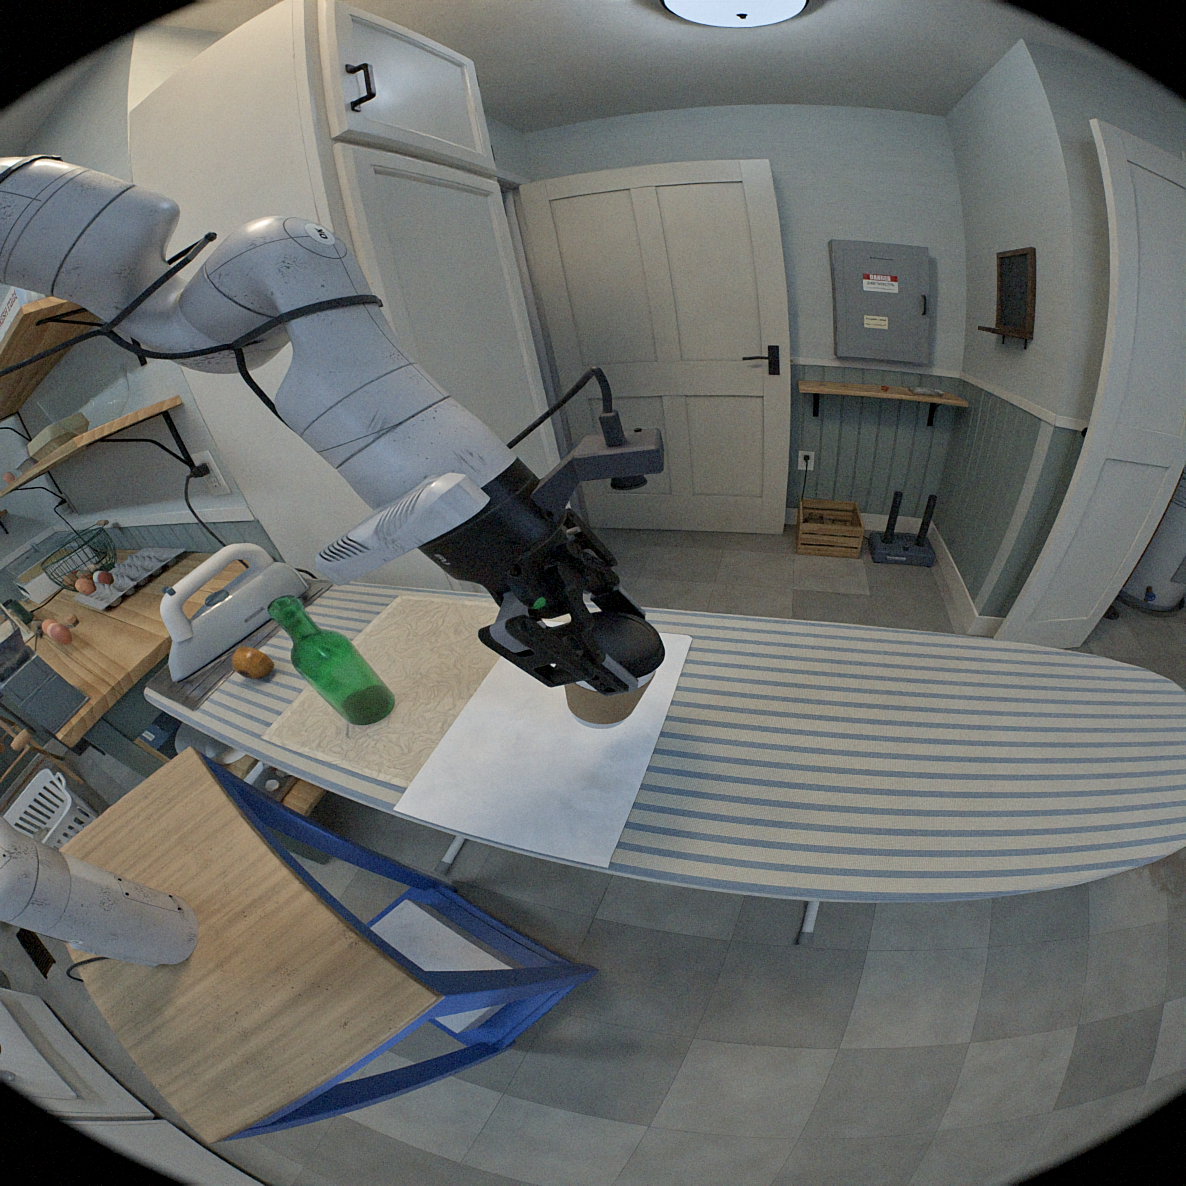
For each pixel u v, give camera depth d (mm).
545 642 230
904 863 277
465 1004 260
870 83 496
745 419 1873
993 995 485
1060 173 369
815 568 1987
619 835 342
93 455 825
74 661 630
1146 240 350
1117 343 587
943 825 297
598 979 740
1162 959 329
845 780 356
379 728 464
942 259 1160
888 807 324
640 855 325
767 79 597
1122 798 255
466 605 639
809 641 509
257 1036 156
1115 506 914
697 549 2217
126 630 702
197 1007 166
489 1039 524
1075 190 381
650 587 1999
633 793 376
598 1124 373
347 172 309
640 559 2194
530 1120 383
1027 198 561
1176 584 1251
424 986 226
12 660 405
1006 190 624
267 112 198
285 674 552
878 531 2200
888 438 1852
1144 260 396
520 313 745
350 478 206
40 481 1072
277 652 594
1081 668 396
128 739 595
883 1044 464
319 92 190
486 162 495
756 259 1322
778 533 2244
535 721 456
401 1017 196
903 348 1454
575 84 684
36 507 1227
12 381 511
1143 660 1197
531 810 370
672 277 1468
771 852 311
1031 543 1190
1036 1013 389
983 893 235
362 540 181
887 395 1537
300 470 674
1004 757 335
